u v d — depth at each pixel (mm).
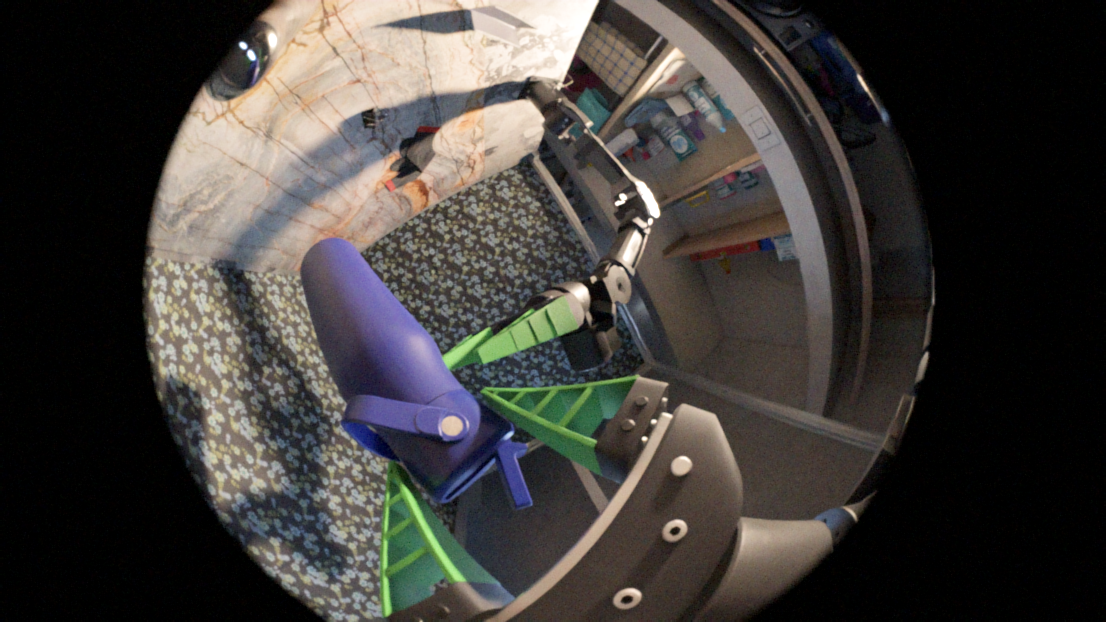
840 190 403
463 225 794
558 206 862
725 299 1305
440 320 773
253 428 154
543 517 891
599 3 607
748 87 273
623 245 393
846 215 422
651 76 502
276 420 225
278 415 238
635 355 913
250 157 128
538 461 1390
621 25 673
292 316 428
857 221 200
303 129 187
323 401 402
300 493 164
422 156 476
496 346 143
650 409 66
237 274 245
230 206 144
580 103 868
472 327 794
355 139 297
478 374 794
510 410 94
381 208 575
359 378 90
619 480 63
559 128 450
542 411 88
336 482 272
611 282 318
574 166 1232
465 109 410
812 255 355
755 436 644
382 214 607
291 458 205
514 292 825
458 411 94
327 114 201
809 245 355
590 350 279
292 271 469
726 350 1311
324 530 142
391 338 107
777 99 342
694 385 638
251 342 246
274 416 226
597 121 885
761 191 733
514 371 818
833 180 423
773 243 646
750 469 523
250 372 213
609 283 315
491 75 342
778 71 341
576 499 937
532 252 839
